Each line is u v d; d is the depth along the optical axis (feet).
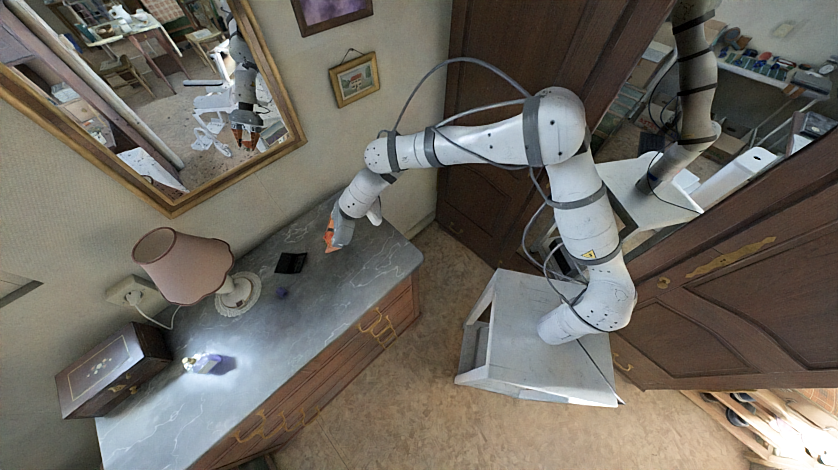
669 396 4.441
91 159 1.555
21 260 1.639
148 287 2.314
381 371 4.793
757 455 3.759
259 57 1.922
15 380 2.024
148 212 2.060
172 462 1.933
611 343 4.143
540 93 1.170
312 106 2.564
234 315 2.609
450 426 4.297
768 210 1.831
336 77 2.506
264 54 1.923
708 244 2.277
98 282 2.080
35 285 1.796
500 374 2.325
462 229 5.602
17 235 1.557
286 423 3.302
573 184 1.334
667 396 4.443
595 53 2.019
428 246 6.288
